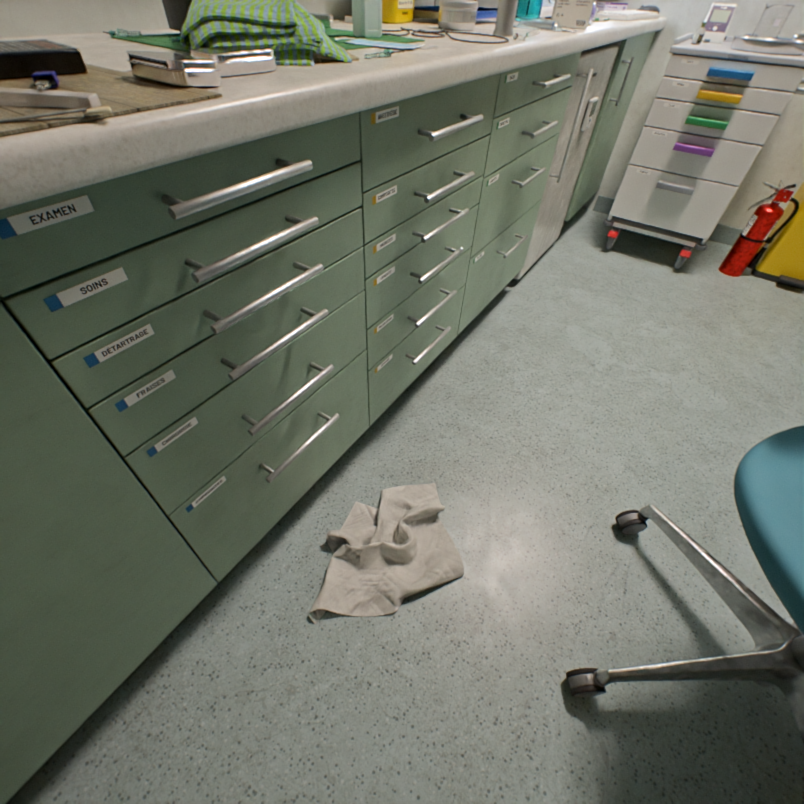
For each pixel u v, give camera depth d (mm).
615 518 1052
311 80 499
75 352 416
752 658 725
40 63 430
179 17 719
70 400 431
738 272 2007
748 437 1296
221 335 561
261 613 891
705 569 870
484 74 785
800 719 700
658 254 2164
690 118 1654
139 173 396
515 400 1372
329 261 684
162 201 422
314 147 558
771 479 551
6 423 391
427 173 820
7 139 298
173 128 377
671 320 1737
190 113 386
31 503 443
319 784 707
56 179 323
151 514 592
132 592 627
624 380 1462
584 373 1480
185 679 803
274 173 477
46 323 384
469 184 997
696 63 1580
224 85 459
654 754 751
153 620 697
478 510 1083
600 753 749
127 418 496
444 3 1009
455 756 739
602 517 1082
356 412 1008
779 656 723
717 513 1103
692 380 1475
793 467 561
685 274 2023
